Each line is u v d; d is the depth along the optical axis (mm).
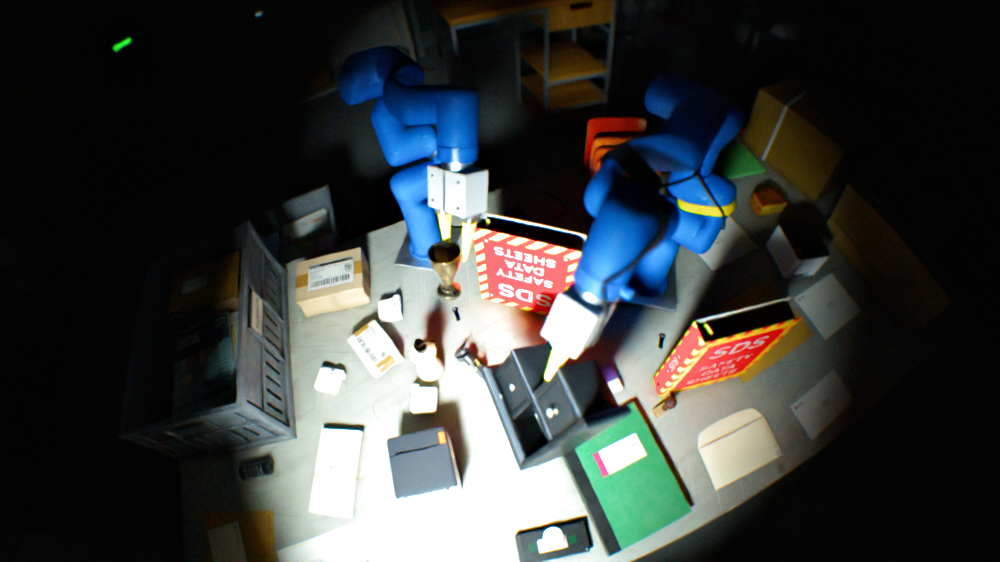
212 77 2843
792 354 878
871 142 1748
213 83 2886
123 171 3200
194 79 2802
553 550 786
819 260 903
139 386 1002
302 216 1884
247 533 954
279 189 2985
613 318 1072
